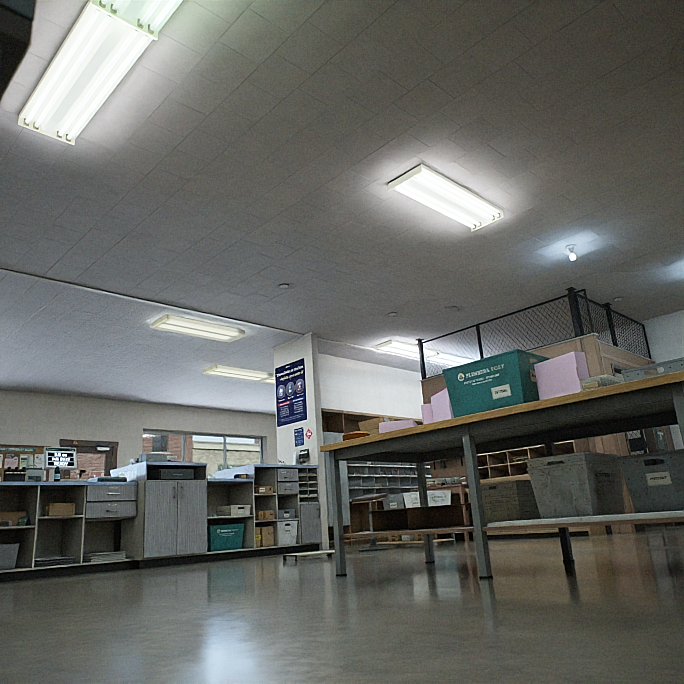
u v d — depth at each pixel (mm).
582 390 2689
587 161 4912
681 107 4319
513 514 3392
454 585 2711
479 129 4411
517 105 4180
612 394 2564
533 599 2110
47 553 6234
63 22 3268
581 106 4236
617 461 3345
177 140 4306
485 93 4039
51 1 3137
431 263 6668
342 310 7941
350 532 8942
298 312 7904
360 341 9344
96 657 1593
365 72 3778
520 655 1293
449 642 1478
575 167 4988
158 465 6629
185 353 9349
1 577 5487
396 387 10992
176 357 9527
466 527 3257
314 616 2060
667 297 8294
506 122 4352
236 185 4915
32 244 5649
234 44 3493
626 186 5337
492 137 4516
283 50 3561
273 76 3760
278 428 8936
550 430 3654
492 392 3084
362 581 3192
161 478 6546
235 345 9119
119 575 5231
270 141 4386
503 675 1142
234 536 7104
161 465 6648
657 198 5584
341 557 3647
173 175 4720
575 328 7562
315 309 7834
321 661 1365
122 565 6261
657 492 2793
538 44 3647
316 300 7528
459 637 1532
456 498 8465
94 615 2506
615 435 7071
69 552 6173
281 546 7447
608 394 2572
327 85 3868
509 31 3534
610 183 5270
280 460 8785
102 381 10658
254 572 4451
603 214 5819
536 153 4755
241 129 4235
